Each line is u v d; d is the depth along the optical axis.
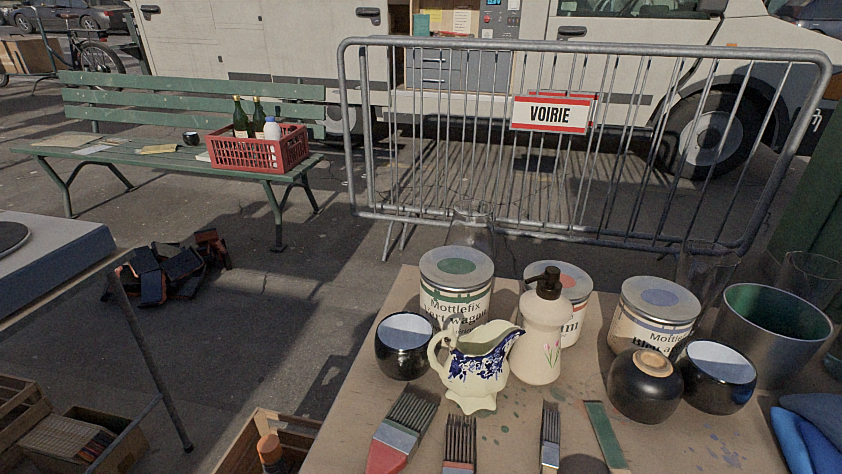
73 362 1.589
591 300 0.744
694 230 2.565
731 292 0.620
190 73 3.866
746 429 0.523
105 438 1.171
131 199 2.847
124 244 2.338
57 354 1.623
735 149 3.089
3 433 1.194
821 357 0.631
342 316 1.836
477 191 3.040
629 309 0.583
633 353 0.537
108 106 5.159
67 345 1.665
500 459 0.485
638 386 0.506
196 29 3.651
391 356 0.538
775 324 0.624
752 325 0.546
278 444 1.100
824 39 2.636
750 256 2.312
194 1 3.535
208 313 1.842
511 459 0.485
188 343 1.683
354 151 3.786
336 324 1.791
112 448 1.012
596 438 0.510
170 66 3.881
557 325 0.516
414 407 0.532
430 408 0.526
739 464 0.484
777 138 2.950
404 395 0.543
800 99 2.817
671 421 0.532
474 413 0.538
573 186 3.144
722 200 2.957
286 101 3.649
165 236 2.420
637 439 0.509
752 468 0.480
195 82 2.402
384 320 0.586
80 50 5.382
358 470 0.472
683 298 0.590
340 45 1.901
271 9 3.261
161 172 3.283
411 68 3.351
